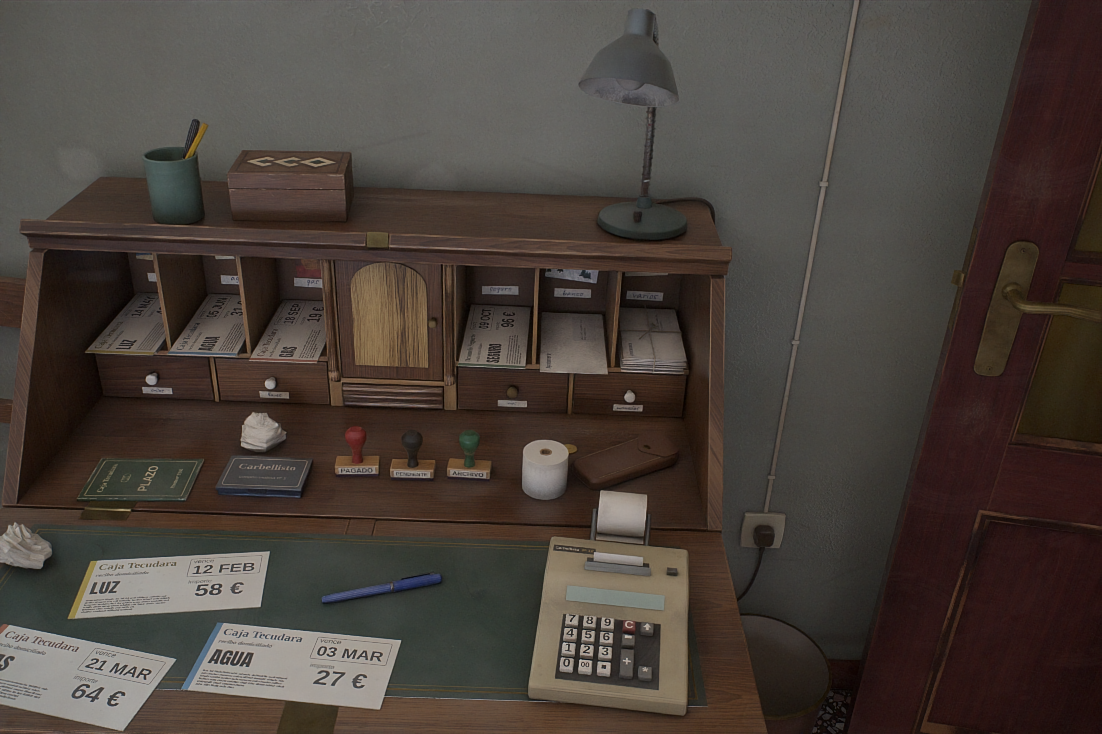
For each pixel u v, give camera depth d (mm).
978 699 1681
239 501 1315
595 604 1111
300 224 1404
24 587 1155
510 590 1184
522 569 1217
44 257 1338
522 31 1457
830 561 1930
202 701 1019
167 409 1507
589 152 1543
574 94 1500
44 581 1165
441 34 1459
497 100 1505
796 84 1491
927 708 1691
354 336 1475
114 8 1444
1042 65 1196
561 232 1417
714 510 1306
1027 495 1472
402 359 1493
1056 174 1252
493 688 1050
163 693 1027
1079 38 1176
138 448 1413
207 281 1629
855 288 1652
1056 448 1432
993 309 1343
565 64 1479
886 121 1518
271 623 1120
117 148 1543
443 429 1489
